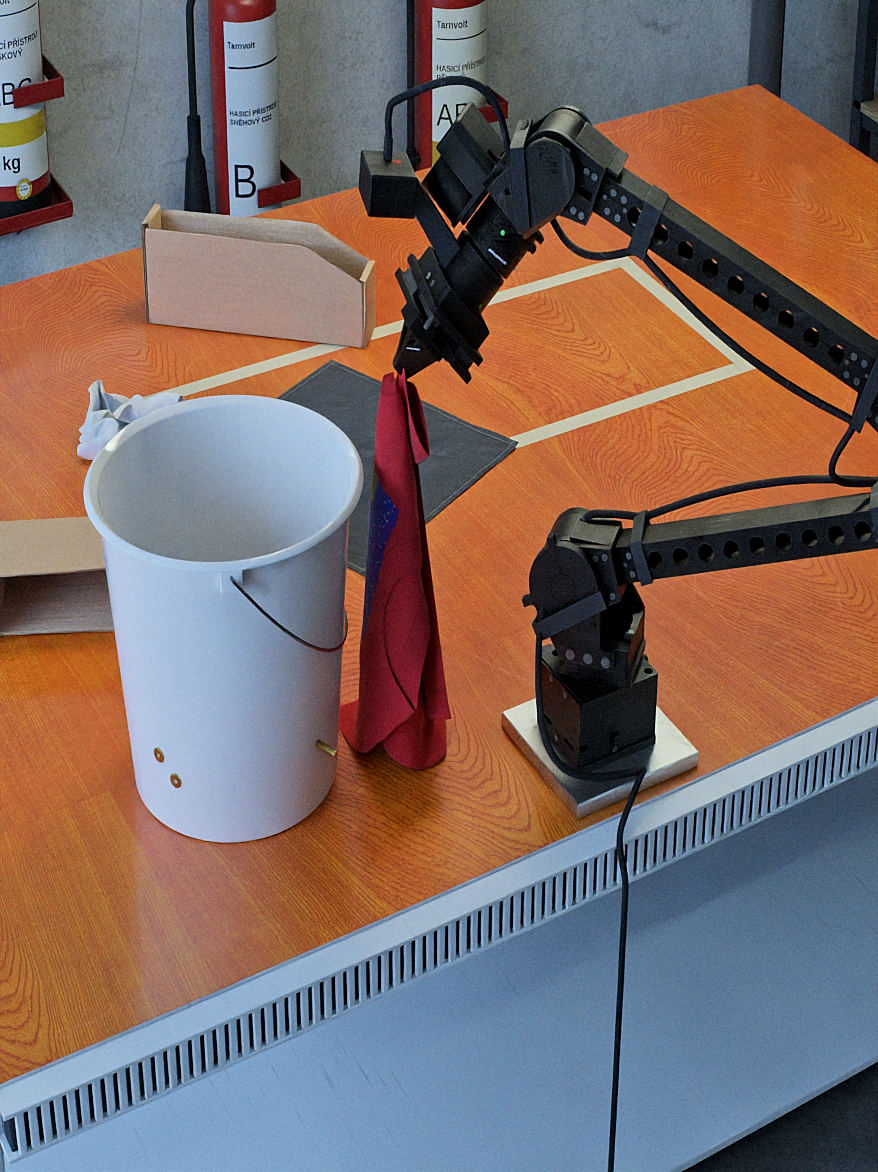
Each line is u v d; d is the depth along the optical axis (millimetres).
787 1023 2619
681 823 2098
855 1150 2799
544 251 3052
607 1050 2586
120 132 4136
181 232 2814
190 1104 2516
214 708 1978
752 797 2146
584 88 4668
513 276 2989
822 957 2710
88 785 2121
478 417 2684
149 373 2773
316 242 2839
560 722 2122
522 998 2656
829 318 1900
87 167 4127
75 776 2132
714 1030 2611
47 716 2207
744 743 2175
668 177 3256
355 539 2465
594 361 2799
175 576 1916
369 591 2088
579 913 2776
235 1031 1887
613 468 2590
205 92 4200
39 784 2121
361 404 2706
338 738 2181
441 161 1948
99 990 1897
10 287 2967
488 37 4493
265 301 2824
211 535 2168
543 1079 2549
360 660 2137
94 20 4021
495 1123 2495
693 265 1912
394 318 2890
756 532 1995
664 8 4700
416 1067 2565
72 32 4007
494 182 1920
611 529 2067
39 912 1976
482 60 4305
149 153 4186
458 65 4269
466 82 1899
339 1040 2599
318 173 4402
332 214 3146
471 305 1976
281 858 2038
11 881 2009
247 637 1945
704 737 2183
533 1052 2584
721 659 2287
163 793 2052
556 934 2746
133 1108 1855
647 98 4767
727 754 2161
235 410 2125
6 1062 1827
